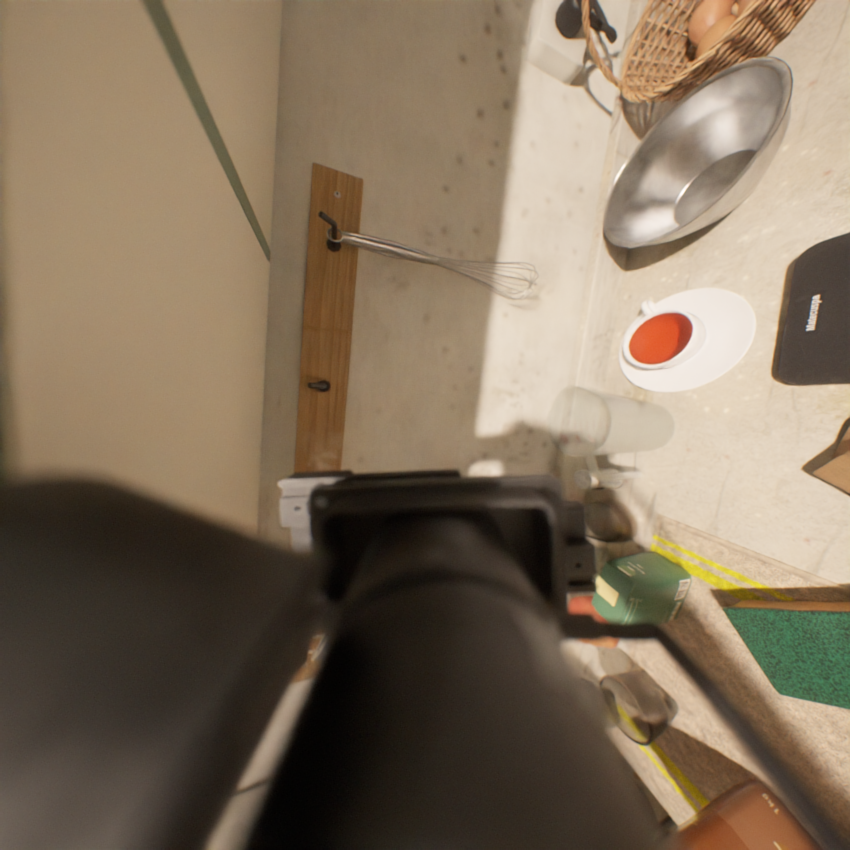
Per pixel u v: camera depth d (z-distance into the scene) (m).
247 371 0.275
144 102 0.110
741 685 0.330
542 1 0.388
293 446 0.384
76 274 0.086
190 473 0.171
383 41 0.354
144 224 0.115
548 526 0.100
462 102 0.397
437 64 0.379
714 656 0.354
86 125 0.086
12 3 0.065
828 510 0.284
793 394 0.311
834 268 0.280
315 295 0.352
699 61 0.334
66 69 0.079
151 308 0.123
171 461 0.148
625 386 0.487
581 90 0.457
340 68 0.343
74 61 0.081
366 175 0.369
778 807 0.289
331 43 0.337
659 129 0.381
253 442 0.318
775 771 0.058
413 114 0.378
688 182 0.413
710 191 0.390
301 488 0.136
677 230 0.347
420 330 0.422
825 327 0.283
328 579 0.101
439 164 0.398
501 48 0.405
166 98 0.123
